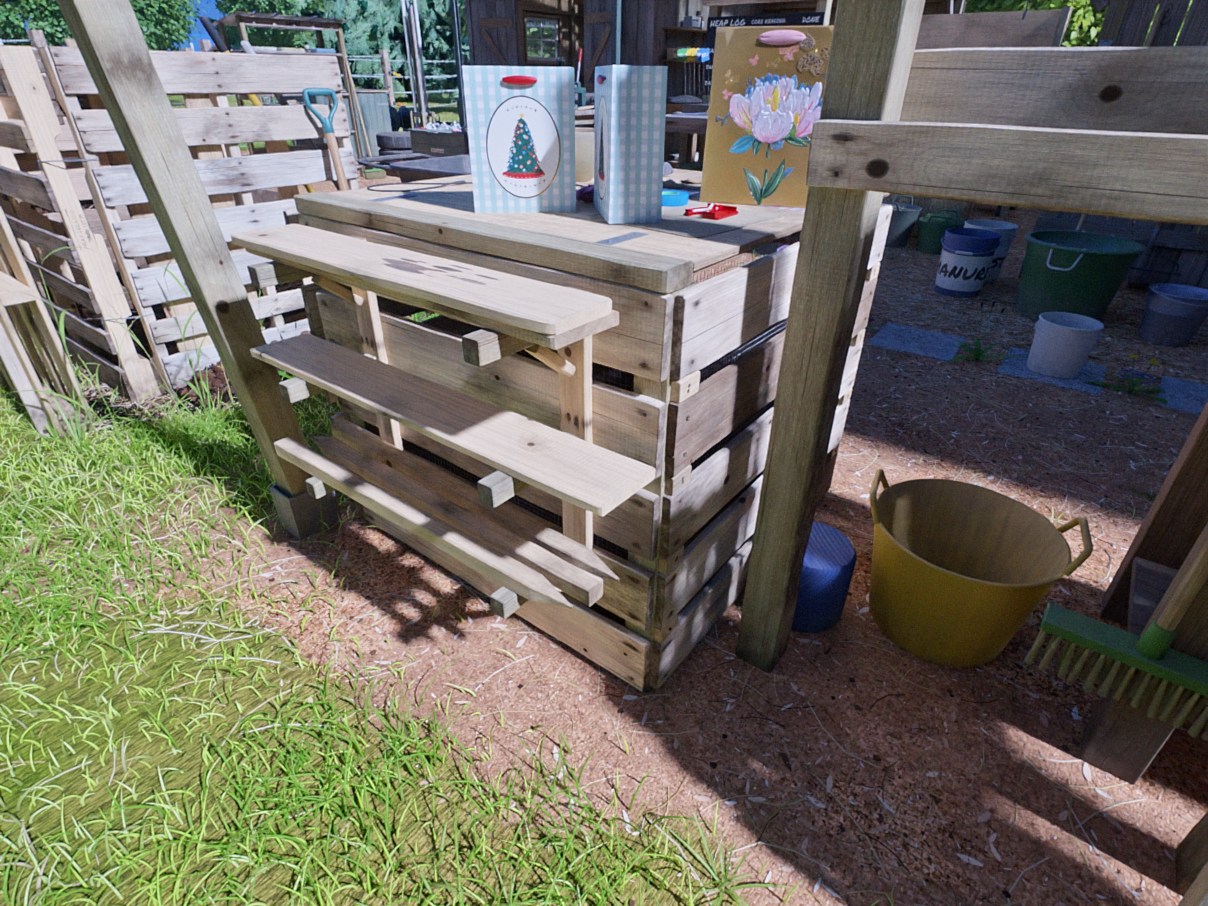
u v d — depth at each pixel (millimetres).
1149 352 3175
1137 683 1091
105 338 2446
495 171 1254
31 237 2524
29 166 2998
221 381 2607
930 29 6084
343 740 1277
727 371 1139
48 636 1492
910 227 5043
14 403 2509
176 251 1411
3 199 2952
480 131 1216
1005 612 1324
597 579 1108
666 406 1035
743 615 1409
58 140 2972
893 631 1498
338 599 1620
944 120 905
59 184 2187
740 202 1404
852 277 993
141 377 2566
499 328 894
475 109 1198
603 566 1155
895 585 1434
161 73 2251
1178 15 3448
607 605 1314
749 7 9170
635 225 1185
